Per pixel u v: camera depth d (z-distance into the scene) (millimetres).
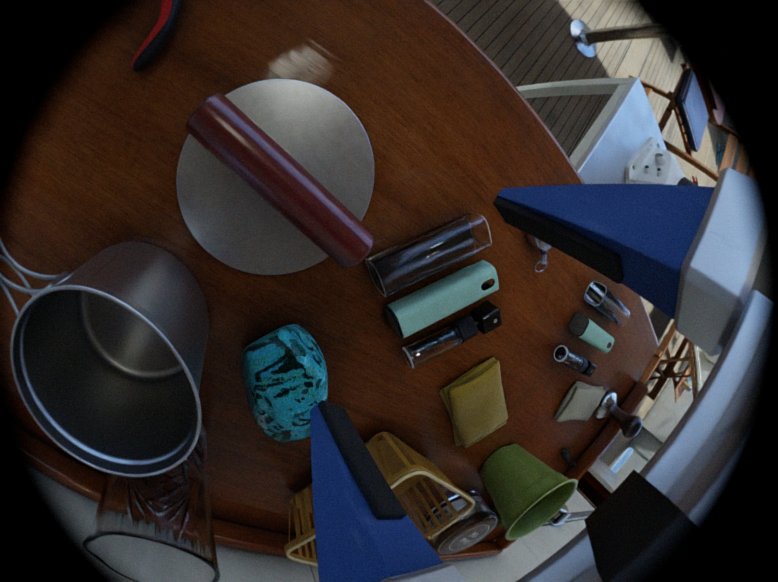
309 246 247
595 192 53
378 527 52
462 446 401
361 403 320
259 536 331
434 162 257
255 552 316
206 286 234
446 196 271
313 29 189
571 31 1126
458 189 272
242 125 144
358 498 57
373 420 333
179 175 197
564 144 1349
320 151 224
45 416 126
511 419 416
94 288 115
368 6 192
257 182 158
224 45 173
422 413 352
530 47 1116
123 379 221
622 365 494
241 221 224
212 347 251
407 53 216
